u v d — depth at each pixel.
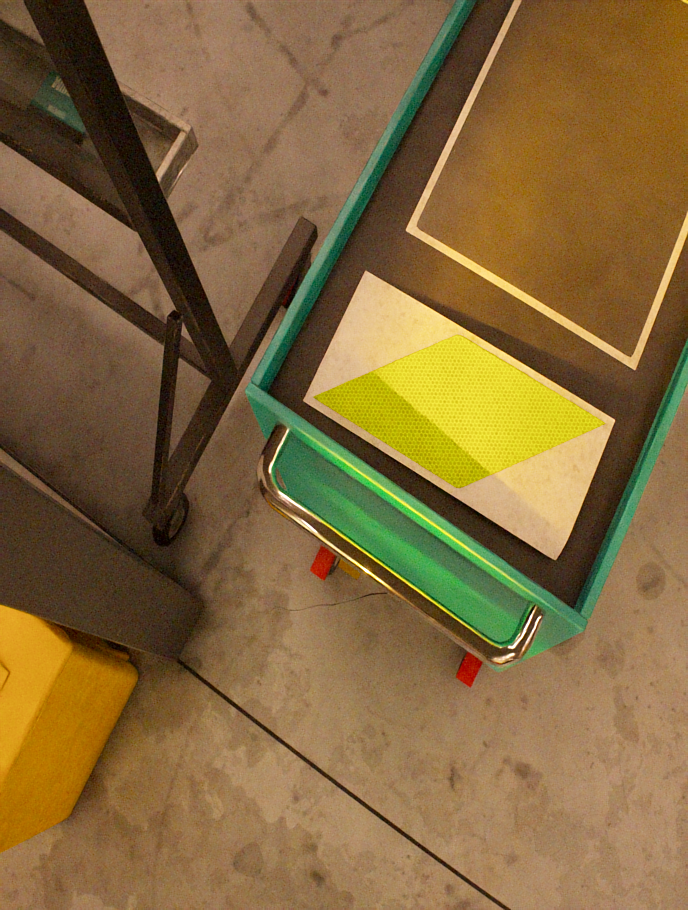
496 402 0.957
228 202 1.928
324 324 0.993
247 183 1.935
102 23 2.046
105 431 1.831
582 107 1.029
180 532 1.780
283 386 0.980
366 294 0.997
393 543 1.145
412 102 1.023
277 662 1.718
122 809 1.671
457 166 1.023
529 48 1.048
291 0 2.033
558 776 1.650
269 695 1.706
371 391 0.970
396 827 1.648
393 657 1.711
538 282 0.990
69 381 1.858
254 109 1.974
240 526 1.777
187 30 2.029
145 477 1.807
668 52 1.038
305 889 1.627
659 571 1.721
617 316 0.978
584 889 1.604
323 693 1.702
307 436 0.938
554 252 0.996
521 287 0.990
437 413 0.959
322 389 0.976
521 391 0.958
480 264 0.998
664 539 1.734
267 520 1.777
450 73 1.053
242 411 1.827
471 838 1.634
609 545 0.899
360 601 1.736
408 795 1.655
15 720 1.200
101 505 1.799
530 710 1.678
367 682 1.703
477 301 0.990
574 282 0.988
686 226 0.994
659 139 1.016
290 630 1.730
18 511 0.881
